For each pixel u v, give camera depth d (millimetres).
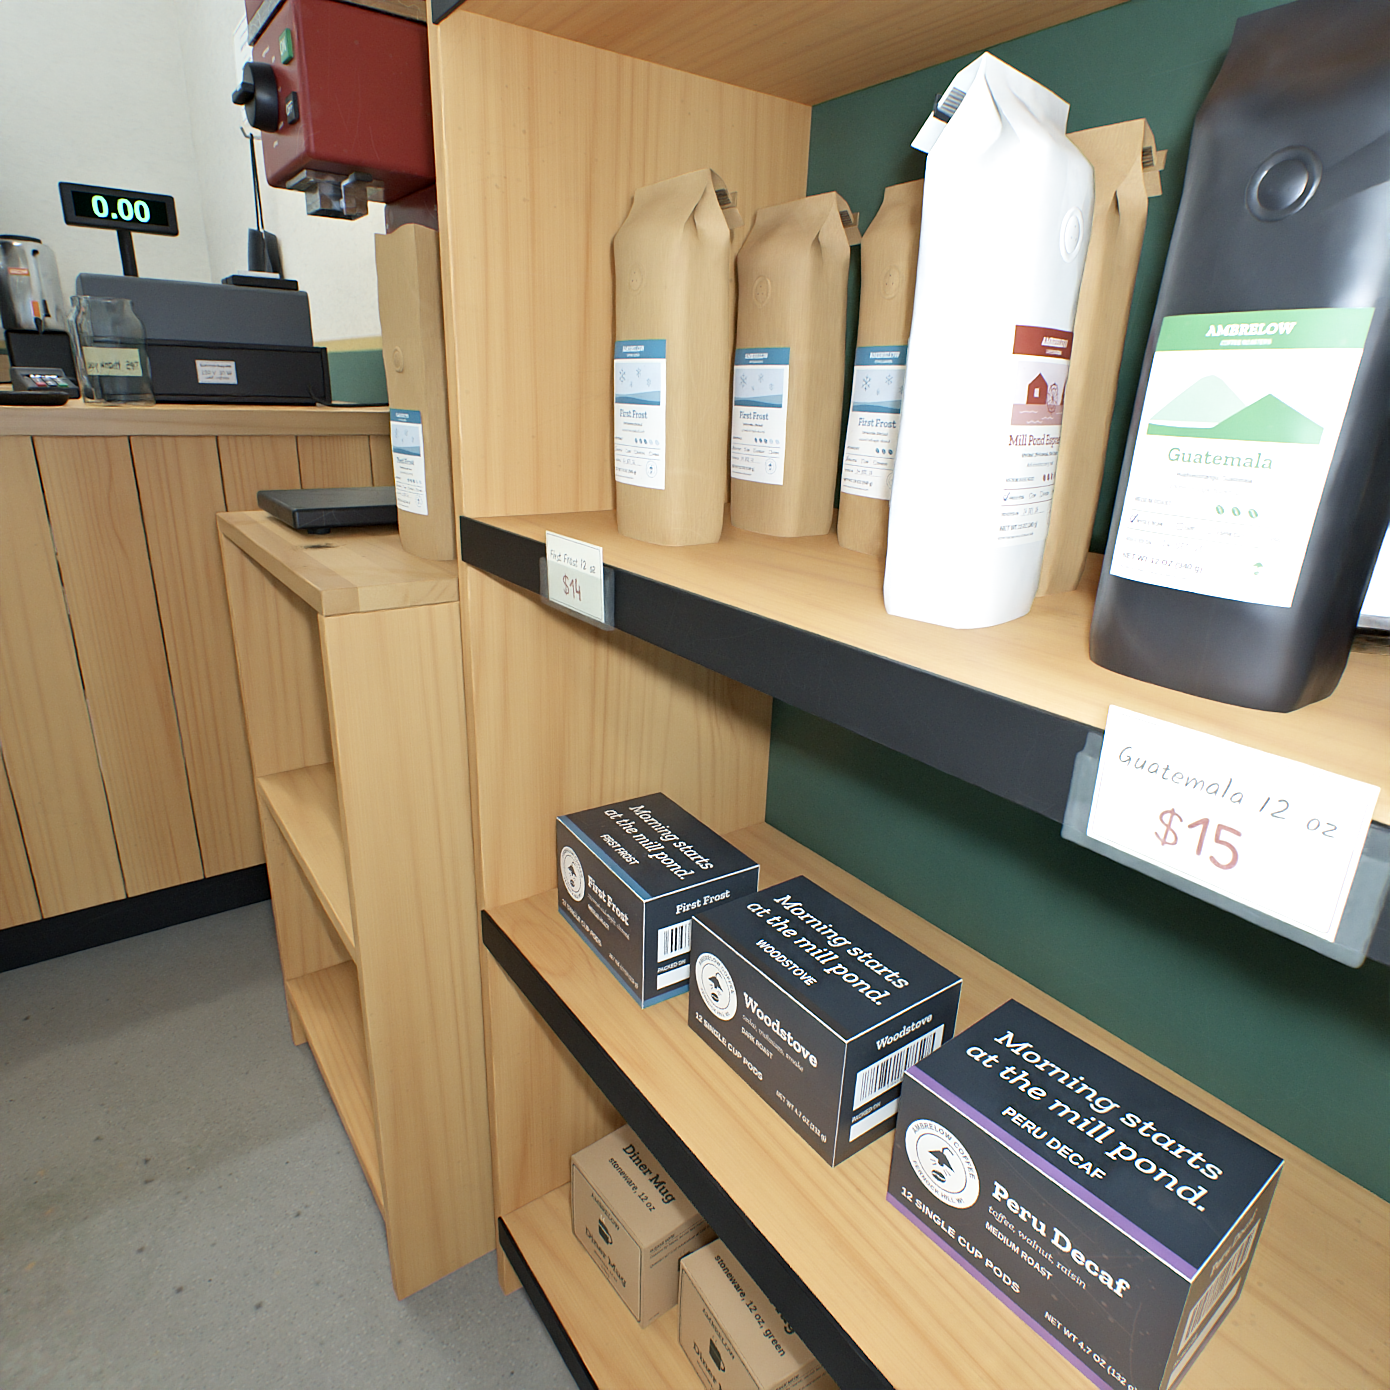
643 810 802
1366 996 536
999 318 366
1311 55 280
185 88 2996
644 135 692
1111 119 571
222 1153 1151
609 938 726
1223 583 309
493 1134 913
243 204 2597
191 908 1631
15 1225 1045
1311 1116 573
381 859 806
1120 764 271
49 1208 1068
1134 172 426
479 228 641
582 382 722
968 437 384
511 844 812
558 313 694
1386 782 255
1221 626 312
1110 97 569
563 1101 946
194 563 1438
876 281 553
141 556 1392
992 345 369
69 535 1331
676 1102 603
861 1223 519
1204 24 519
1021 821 718
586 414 732
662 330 559
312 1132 1187
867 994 565
